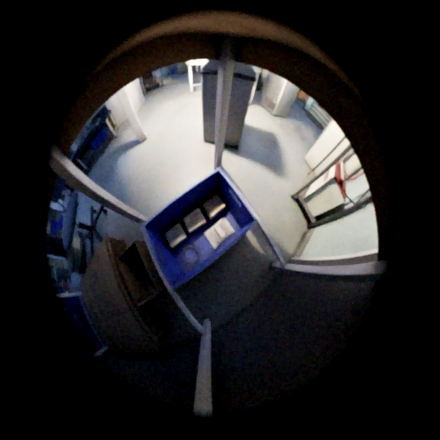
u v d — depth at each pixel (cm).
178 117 104.4
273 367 9.4
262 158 90.1
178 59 9.1
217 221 69.9
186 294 57.4
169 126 98.2
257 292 59.9
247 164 86.2
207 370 13.8
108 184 74.2
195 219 62.2
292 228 73.5
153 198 73.0
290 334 18.9
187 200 55.9
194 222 61.7
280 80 66.1
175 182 77.4
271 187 81.8
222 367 18.6
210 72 32.2
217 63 26.1
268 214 75.2
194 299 56.8
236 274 63.0
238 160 86.6
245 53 8.8
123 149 88.5
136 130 72.9
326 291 20.3
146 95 160.4
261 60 8.6
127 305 32.5
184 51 7.3
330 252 32.9
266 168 87.0
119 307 30.3
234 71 30.0
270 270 64.3
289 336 18.3
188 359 27.5
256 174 84.0
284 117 132.5
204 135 84.2
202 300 57.0
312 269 28.5
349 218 28.0
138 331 27.9
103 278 33.3
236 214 64.2
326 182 44.6
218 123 37.3
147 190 74.5
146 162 82.2
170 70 266.3
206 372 12.6
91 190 15.7
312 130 147.6
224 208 72.5
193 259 62.6
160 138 91.7
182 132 94.5
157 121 103.0
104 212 61.9
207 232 66.3
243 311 55.3
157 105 122.3
